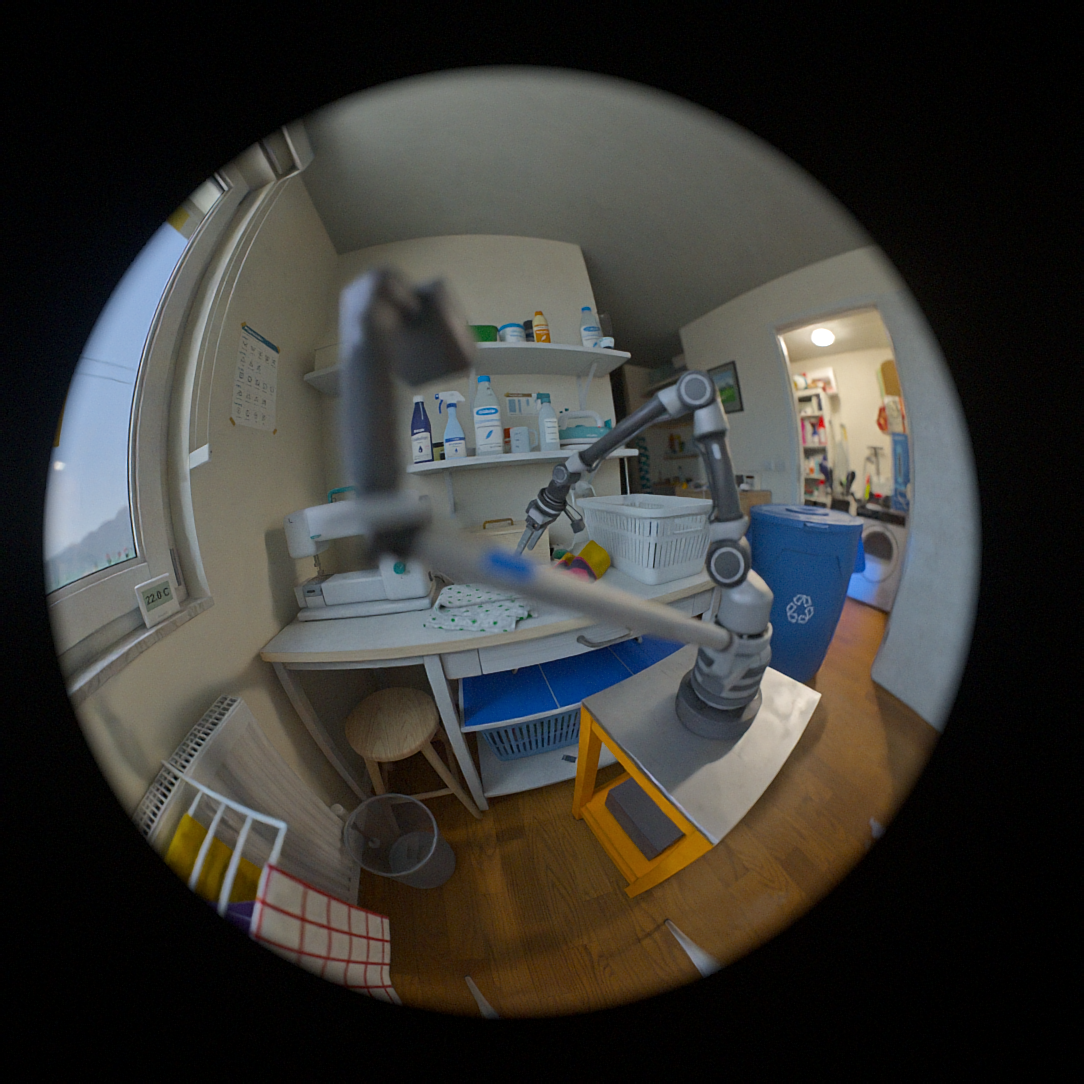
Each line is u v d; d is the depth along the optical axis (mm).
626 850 372
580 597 163
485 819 625
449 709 543
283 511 649
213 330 235
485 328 774
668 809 239
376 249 739
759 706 292
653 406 371
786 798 328
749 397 1306
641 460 2858
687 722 354
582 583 167
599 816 502
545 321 794
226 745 195
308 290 582
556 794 710
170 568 255
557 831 560
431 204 556
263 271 304
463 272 866
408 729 600
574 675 716
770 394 1124
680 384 316
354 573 676
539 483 1127
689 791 236
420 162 297
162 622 188
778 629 867
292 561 678
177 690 174
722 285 952
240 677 358
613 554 782
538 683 703
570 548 1021
